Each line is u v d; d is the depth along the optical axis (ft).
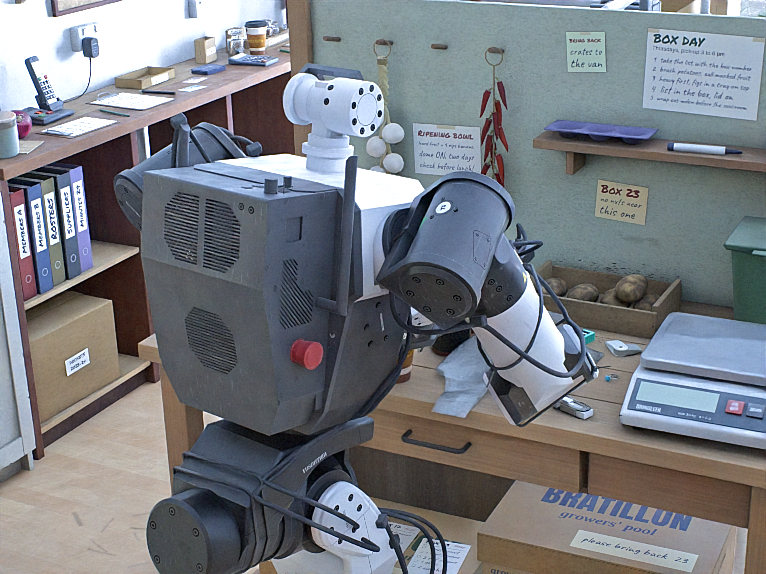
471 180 4.794
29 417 12.014
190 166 5.119
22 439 11.975
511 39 8.238
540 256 8.661
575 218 8.453
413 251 4.654
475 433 7.130
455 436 7.198
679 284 8.076
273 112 15.901
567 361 5.175
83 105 13.483
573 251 8.539
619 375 7.312
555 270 8.496
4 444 11.797
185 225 5.156
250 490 5.039
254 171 5.079
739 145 7.806
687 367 6.699
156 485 11.932
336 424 5.254
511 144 8.483
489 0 20.026
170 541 5.051
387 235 4.867
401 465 9.984
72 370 12.765
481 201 4.748
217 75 14.691
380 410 7.373
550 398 5.364
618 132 7.933
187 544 4.991
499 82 8.208
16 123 11.622
